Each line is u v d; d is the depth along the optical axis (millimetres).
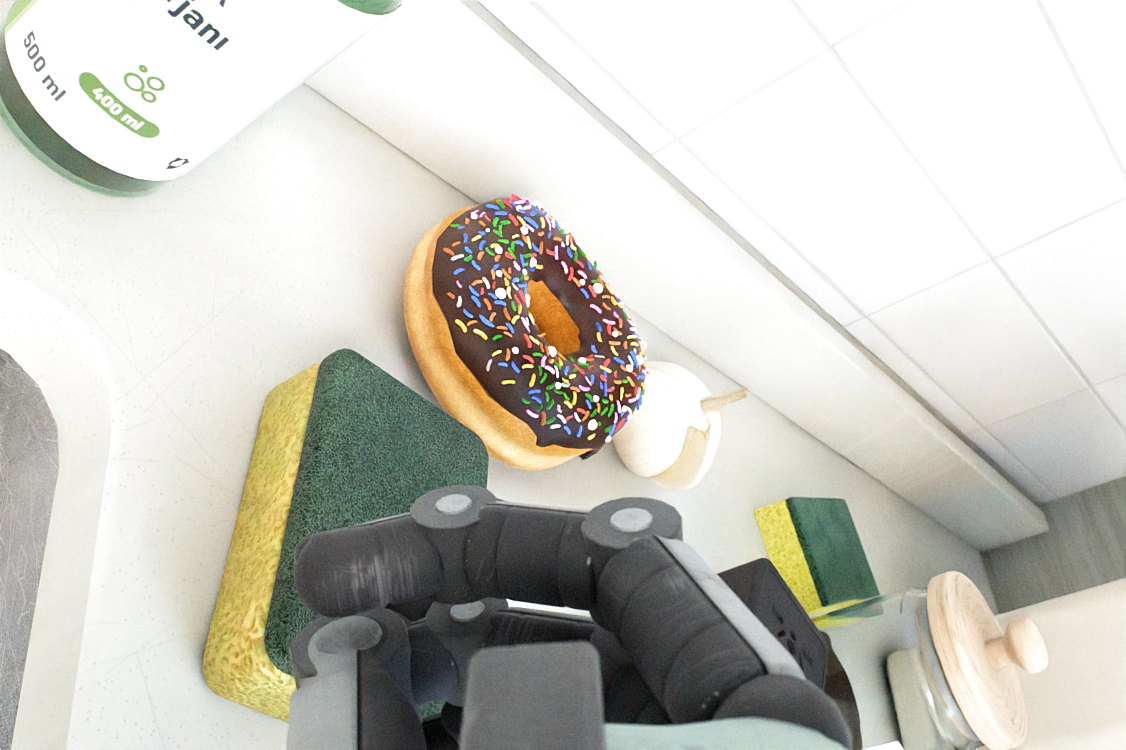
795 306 560
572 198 457
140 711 240
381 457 292
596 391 376
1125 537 853
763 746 124
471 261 358
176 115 266
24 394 298
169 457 275
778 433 634
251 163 348
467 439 327
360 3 286
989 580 906
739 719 132
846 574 564
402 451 300
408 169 423
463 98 402
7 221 264
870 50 436
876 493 739
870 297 592
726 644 147
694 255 501
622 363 395
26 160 276
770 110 459
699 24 414
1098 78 464
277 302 331
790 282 585
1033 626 462
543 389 355
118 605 246
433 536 187
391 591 186
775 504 551
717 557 503
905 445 705
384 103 399
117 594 247
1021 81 461
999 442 774
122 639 244
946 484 768
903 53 439
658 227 480
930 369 670
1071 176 520
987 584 880
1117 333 657
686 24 414
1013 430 760
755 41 425
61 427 282
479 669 113
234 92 263
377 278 377
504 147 426
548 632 193
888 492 763
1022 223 549
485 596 193
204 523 275
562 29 409
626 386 391
